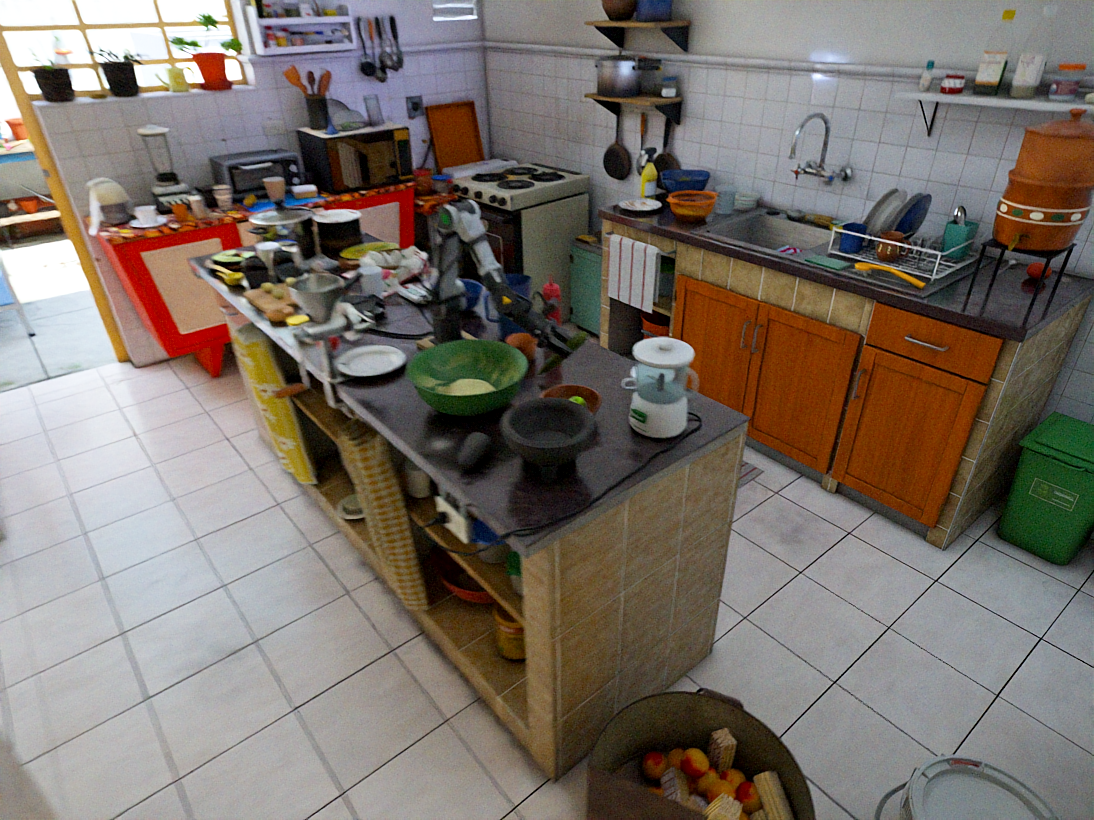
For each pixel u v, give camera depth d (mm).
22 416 3424
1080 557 2468
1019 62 2229
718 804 1444
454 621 2133
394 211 3939
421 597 2127
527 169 4111
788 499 2767
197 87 3626
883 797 1640
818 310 2558
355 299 2294
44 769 1867
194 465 3041
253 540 2616
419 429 1672
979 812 1492
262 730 1945
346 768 1844
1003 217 2158
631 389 1819
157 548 2591
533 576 1474
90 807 1777
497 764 1844
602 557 1513
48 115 3186
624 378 1871
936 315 2207
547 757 1770
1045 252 2139
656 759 1762
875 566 2442
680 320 3079
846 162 2867
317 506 2781
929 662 2099
